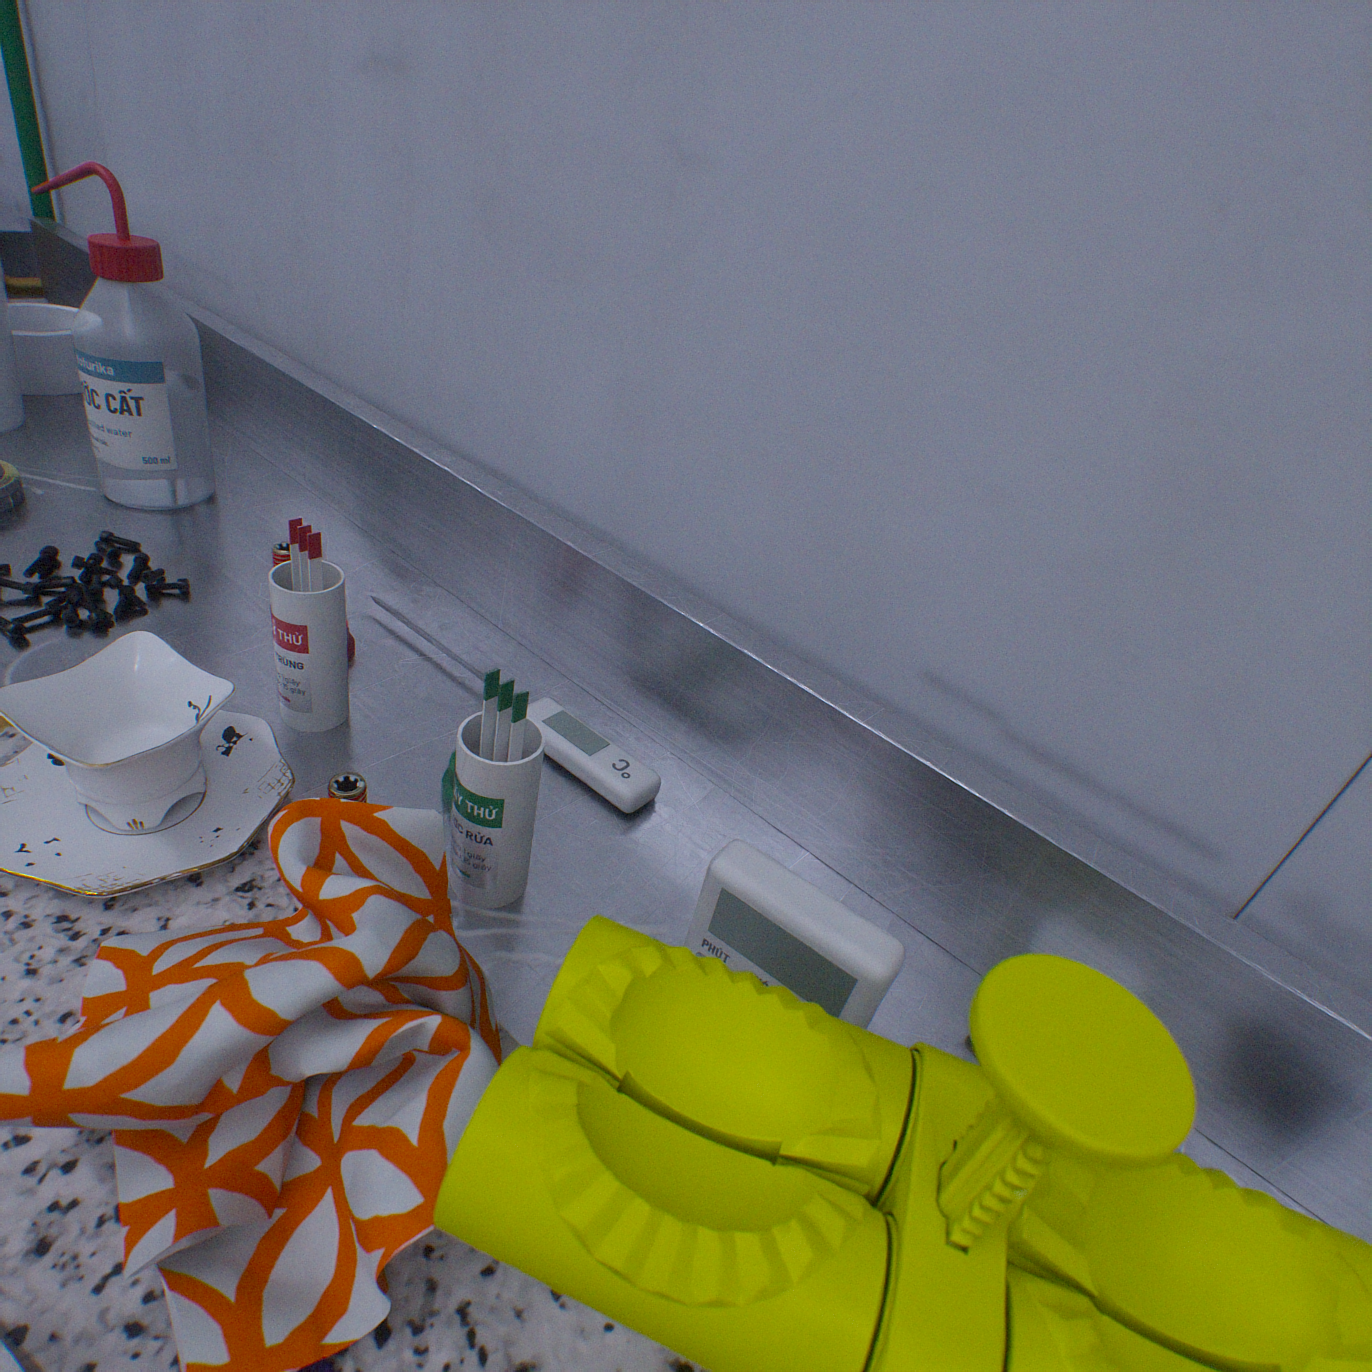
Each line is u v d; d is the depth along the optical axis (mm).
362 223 588
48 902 303
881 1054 192
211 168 700
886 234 355
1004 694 389
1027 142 309
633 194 432
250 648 454
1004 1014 137
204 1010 218
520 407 542
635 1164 170
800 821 405
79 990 279
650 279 443
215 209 717
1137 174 290
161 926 305
